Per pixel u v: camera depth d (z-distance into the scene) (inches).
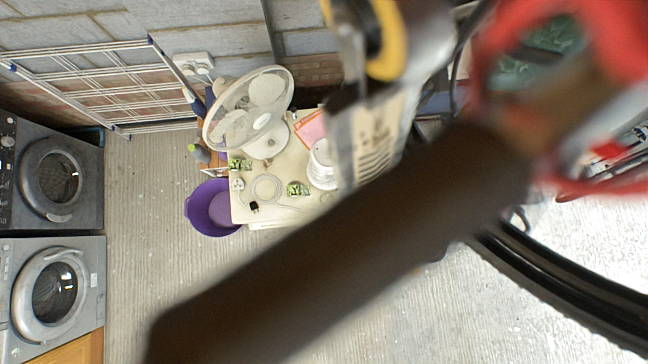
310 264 2.97
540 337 84.94
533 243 26.17
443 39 7.02
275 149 57.97
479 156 3.16
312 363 83.50
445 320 85.57
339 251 2.98
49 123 87.24
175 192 91.41
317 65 71.40
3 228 59.98
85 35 53.70
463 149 3.21
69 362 71.38
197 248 88.62
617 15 2.39
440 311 85.97
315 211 3.39
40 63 60.11
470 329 85.20
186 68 55.43
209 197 88.84
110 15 49.73
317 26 57.63
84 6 47.39
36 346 63.71
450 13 6.65
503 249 25.81
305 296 2.90
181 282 86.98
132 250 88.44
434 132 3.60
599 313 21.19
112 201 90.86
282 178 58.42
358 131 11.91
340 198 3.37
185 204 78.70
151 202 90.86
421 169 3.21
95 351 80.59
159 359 2.80
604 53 2.62
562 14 36.51
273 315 2.87
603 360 84.03
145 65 62.75
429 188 3.10
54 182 78.06
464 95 4.42
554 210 91.08
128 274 87.30
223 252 88.46
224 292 3.03
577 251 89.04
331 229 3.10
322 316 2.93
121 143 93.94
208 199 88.94
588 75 3.49
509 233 27.53
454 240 3.16
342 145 12.07
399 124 13.68
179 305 3.14
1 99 71.79
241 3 44.31
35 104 75.75
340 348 84.18
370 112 10.38
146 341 2.91
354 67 9.22
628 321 18.83
